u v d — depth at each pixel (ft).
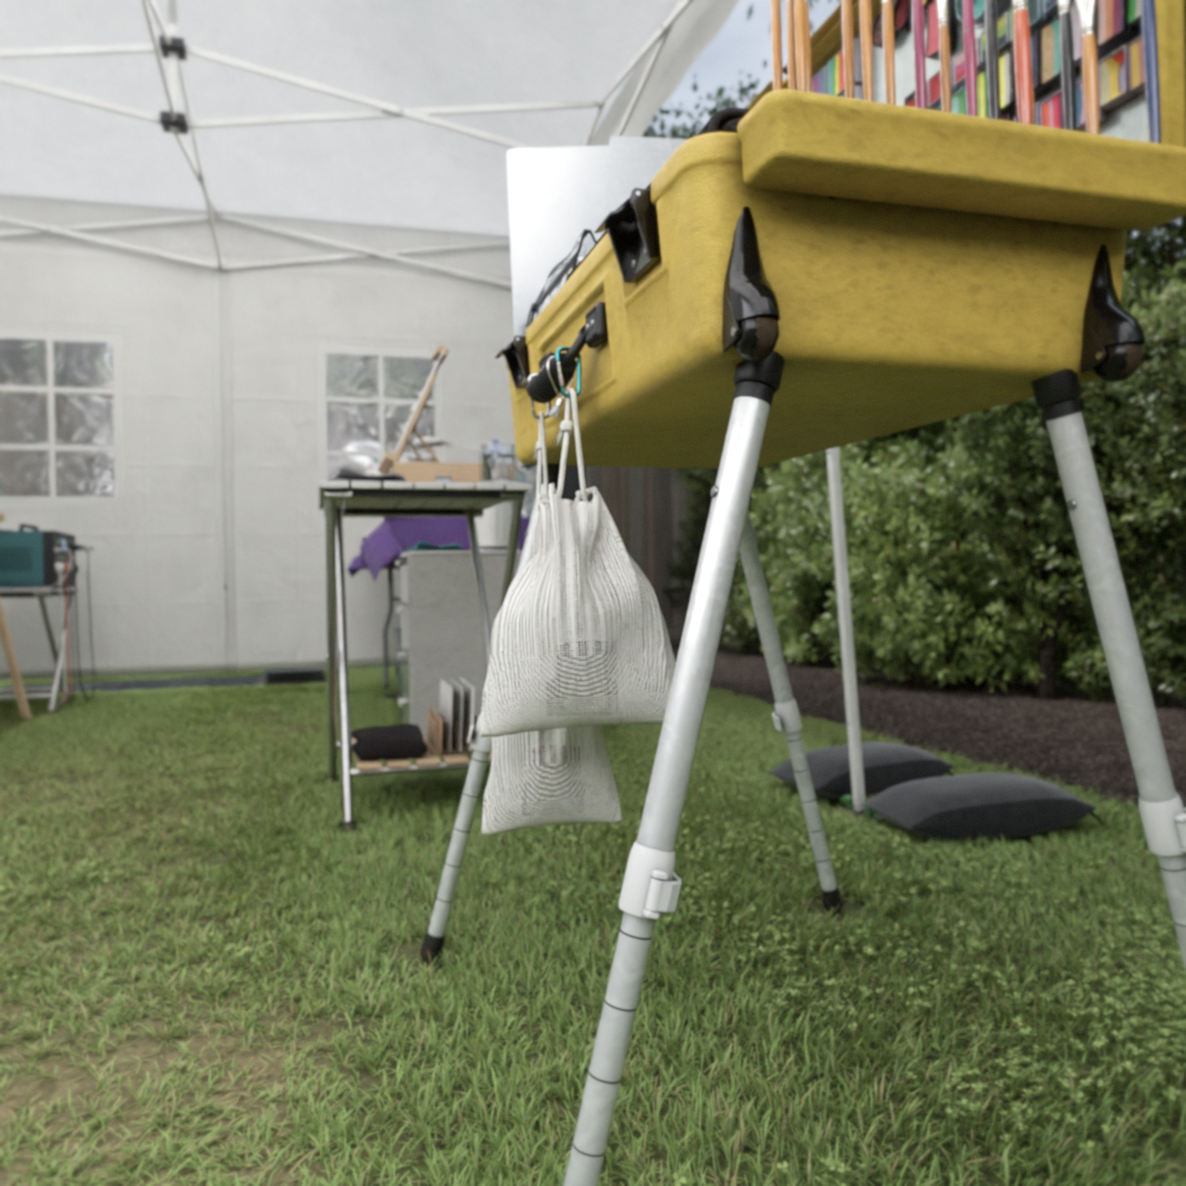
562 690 2.966
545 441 3.478
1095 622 12.730
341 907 4.991
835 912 4.762
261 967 4.250
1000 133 2.146
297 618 15.382
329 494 6.439
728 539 2.255
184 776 8.590
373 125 13.804
